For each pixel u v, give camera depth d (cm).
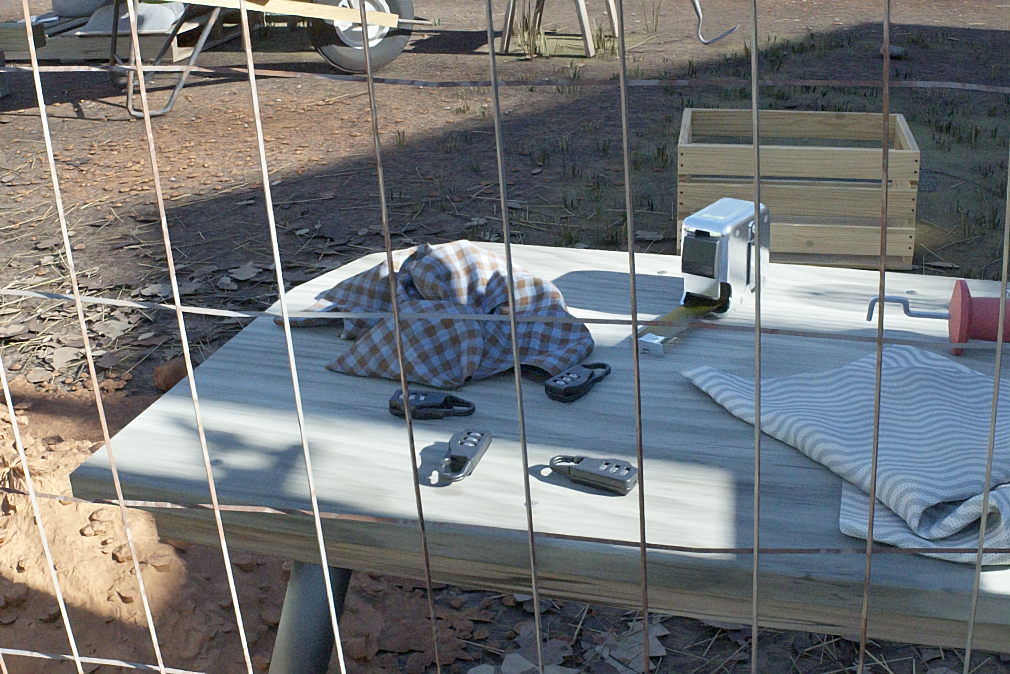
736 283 98.5
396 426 84.2
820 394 84.9
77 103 455.2
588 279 107.2
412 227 309.7
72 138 407.5
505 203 55.2
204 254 298.9
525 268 110.0
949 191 327.2
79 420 220.8
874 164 267.7
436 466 79.2
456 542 72.6
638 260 110.9
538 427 83.5
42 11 673.6
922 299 101.2
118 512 163.9
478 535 72.0
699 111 301.6
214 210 330.0
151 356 245.2
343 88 455.1
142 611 153.1
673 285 105.4
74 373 240.1
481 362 91.9
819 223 301.7
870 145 368.4
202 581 158.2
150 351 248.6
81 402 227.4
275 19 546.3
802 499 74.1
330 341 97.1
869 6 592.0
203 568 160.2
